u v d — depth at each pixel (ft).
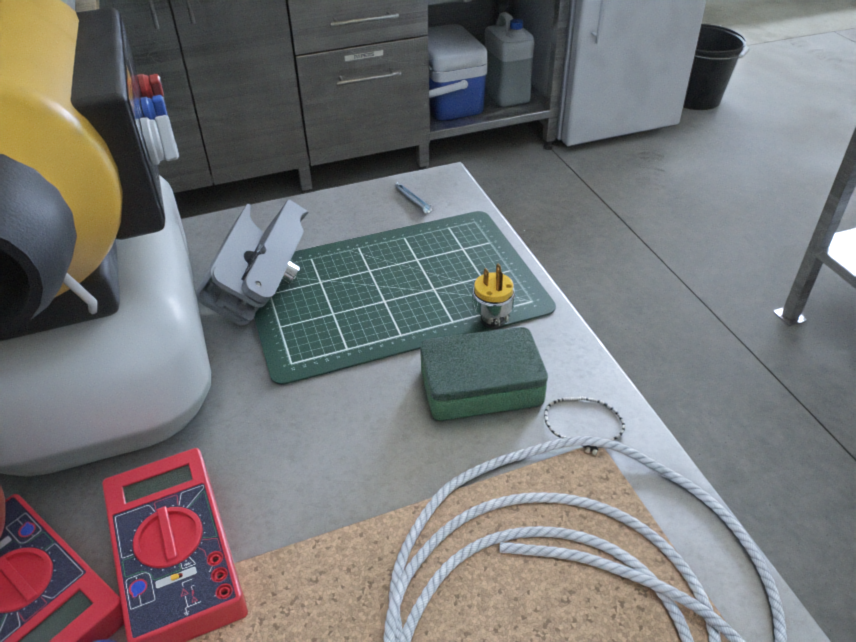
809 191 7.991
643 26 7.833
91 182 1.376
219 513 1.680
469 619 1.498
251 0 6.432
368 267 2.392
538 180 8.232
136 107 1.553
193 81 6.706
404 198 2.712
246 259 2.224
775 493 5.091
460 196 2.716
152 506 1.625
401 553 1.590
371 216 2.627
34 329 1.619
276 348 2.115
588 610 1.508
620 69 8.086
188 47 6.499
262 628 1.490
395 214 2.634
